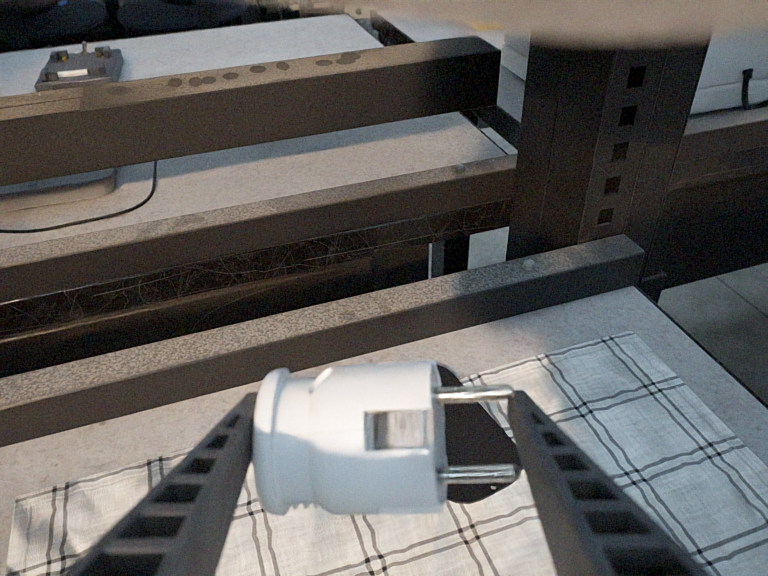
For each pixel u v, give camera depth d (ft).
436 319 1.369
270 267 1.746
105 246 1.547
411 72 1.545
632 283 1.520
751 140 2.074
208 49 3.124
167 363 1.211
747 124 2.026
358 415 0.462
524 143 1.737
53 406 1.169
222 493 0.404
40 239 1.770
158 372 1.203
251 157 2.150
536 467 0.433
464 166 1.831
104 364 1.213
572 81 1.379
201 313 1.958
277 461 0.475
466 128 2.295
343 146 2.200
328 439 0.460
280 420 0.481
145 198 1.941
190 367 1.222
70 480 1.129
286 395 0.497
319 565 0.987
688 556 0.320
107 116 1.372
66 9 7.719
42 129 1.345
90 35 11.379
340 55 1.587
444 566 0.980
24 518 1.067
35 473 1.143
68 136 1.370
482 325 1.433
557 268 1.423
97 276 1.583
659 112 1.663
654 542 0.332
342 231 1.750
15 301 1.556
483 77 1.617
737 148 2.074
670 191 2.098
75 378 1.185
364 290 2.122
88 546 1.023
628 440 1.164
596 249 1.479
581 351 1.353
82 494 1.101
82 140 1.385
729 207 2.497
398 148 2.176
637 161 1.415
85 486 1.114
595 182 1.410
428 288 1.377
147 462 1.152
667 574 0.329
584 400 1.243
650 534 0.342
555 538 0.385
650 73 1.286
